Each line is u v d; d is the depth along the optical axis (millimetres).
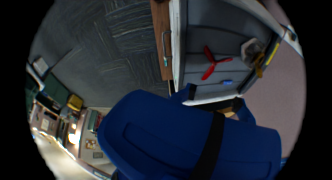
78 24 409
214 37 127
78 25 419
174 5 110
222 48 146
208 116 60
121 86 1439
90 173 836
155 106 73
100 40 692
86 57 814
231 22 93
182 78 212
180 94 93
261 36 90
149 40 819
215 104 409
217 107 397
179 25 116
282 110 88
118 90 1535
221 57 166
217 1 68
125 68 1111
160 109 70
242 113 70
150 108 72
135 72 1195
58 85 934
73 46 594
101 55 862
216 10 82
